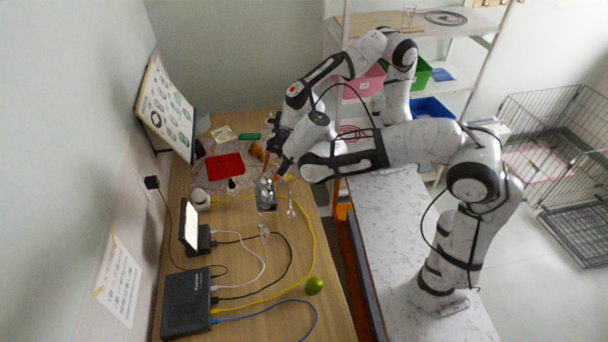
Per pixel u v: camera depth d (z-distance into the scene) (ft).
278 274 3.751
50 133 2.183
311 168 2.795
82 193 2.455
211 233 4.075
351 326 3.331
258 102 6.717
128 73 3.857
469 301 3.795
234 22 5.492
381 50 3.694
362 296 5.707
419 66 6.152
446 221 3.180
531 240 7.070
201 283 3.513
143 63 4.513
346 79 3.927
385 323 3.651
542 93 8.378
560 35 7.177
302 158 2.854
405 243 4.400
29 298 1.768
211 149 5.355
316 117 2.928
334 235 7.200
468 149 2.326
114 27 3.644
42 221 1.967
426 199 4.959
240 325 3.346
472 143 2.361
